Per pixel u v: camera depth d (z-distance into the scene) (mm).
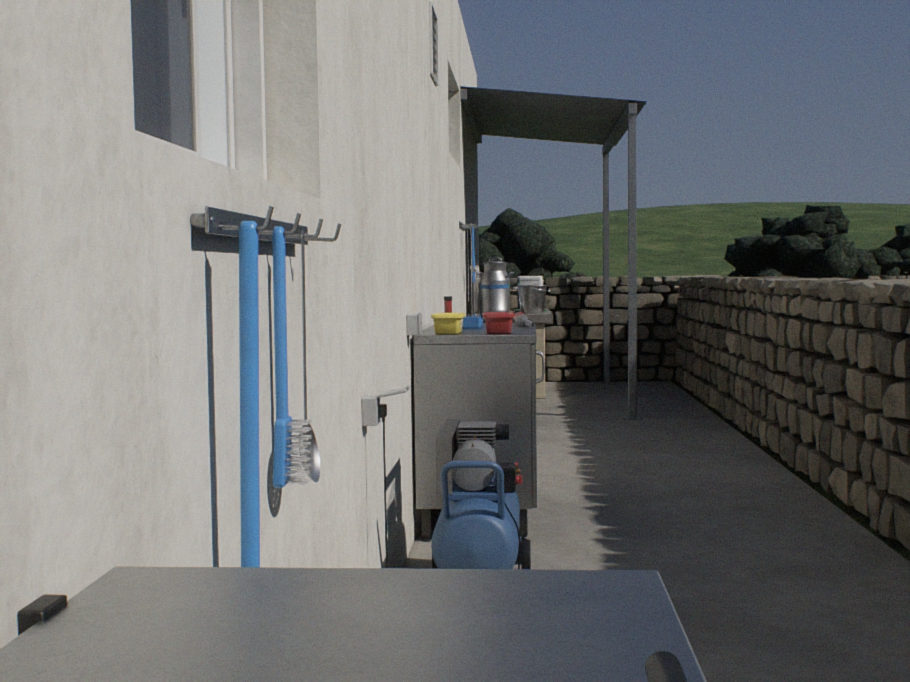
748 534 4552
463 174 8326
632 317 8055
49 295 1085
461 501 3489
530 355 4390
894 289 4408
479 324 4936
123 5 1292
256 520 1609
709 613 3516
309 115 2508
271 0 2496
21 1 1030
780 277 7219
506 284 9528
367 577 1003
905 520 4220
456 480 3537
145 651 813
